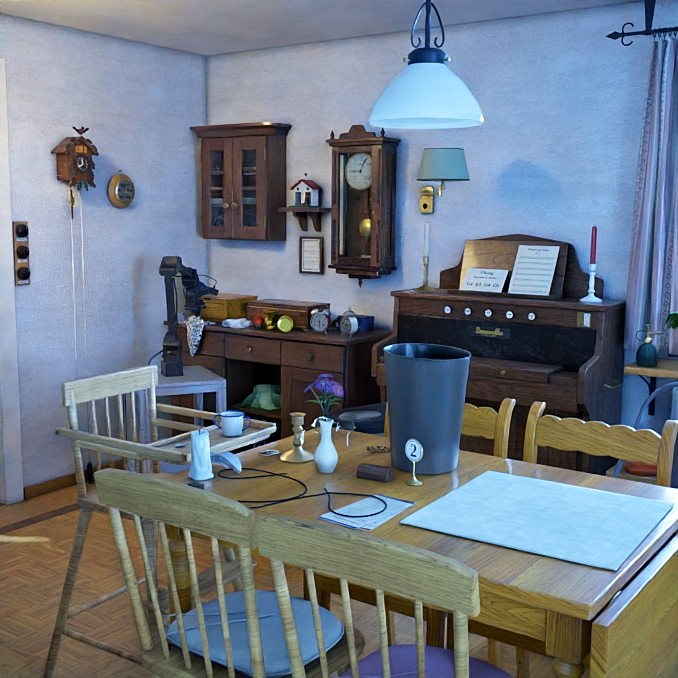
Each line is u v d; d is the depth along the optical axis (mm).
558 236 4016
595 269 3741
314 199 4693
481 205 4217
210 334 4735
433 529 1829
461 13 3944
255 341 4558
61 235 4405
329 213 4728
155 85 4815
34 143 4234
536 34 3971
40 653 2856
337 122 4635
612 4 3750
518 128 4068
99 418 4703
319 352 4329
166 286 4277
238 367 4783
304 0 3722
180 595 2155
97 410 4687
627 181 3812
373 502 1997
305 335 4376
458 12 3925
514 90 4059
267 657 1851
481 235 4234
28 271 4208
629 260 3845
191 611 2064
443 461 2219
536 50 3979
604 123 3841
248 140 4780
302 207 4680
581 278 3924
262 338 4529
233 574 2620
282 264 4950
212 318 4836
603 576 1609
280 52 4797
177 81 4942
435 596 1405
